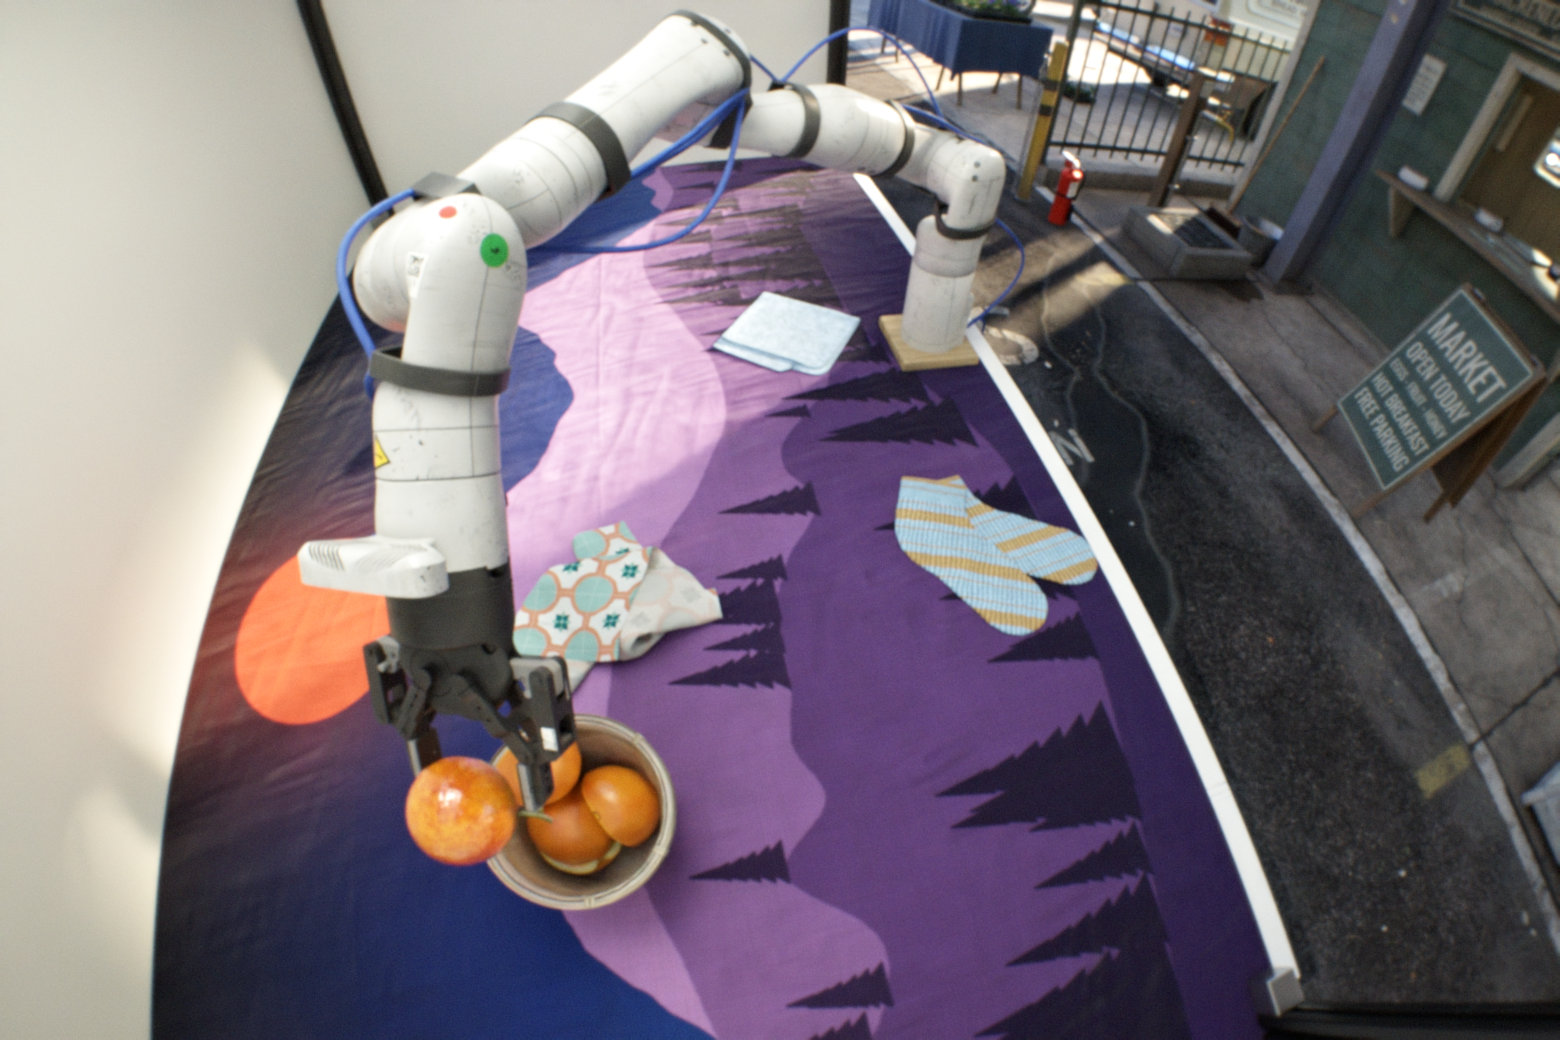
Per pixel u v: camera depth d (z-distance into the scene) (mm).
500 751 474
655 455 828
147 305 568
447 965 451
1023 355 2394
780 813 561
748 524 763
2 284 339
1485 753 1343
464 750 582
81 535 454
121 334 524
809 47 1229
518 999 441
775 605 698
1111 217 3269
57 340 421
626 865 524
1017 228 3073
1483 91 1593
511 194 317
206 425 696
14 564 358
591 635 644
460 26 1007
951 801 568
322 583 259
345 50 959
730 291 1062
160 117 537
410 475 286
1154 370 2387
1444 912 1073
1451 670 1537
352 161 1143
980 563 725
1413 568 1799
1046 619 690
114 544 504
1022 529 758
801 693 636
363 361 959
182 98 573
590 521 761
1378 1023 279
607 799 480
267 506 765
